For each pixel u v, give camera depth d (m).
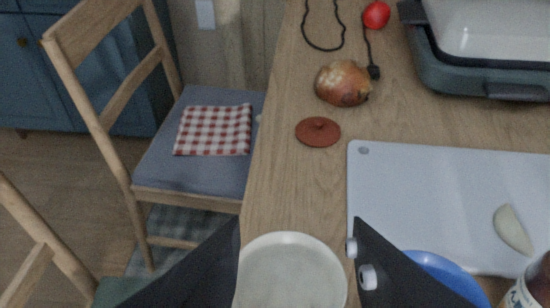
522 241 0.461
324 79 0.689
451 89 0.681
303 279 0.441
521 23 0.639
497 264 0.457
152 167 0.976
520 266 0.455
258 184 0.569
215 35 1.651
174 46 1.673
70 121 1.583
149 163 0.986
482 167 0.570
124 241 1.362
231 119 1.100
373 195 0.534
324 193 0.556
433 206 0.519
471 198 0.529
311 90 0.738
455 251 0.470
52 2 1.245
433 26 0.725
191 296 0.083
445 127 0.657
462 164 0.575
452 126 0.659
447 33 0.663
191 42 1.685
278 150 0.620
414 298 0.080
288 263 0.446
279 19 1.567
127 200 1.017
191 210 1.451
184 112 1.125
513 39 0.638
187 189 0.946
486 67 0.670
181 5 1.580
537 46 0.639
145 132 1.577
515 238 0.464
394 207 0.519
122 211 1.456
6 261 1.309
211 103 1.165
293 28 0.919
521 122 0.665
